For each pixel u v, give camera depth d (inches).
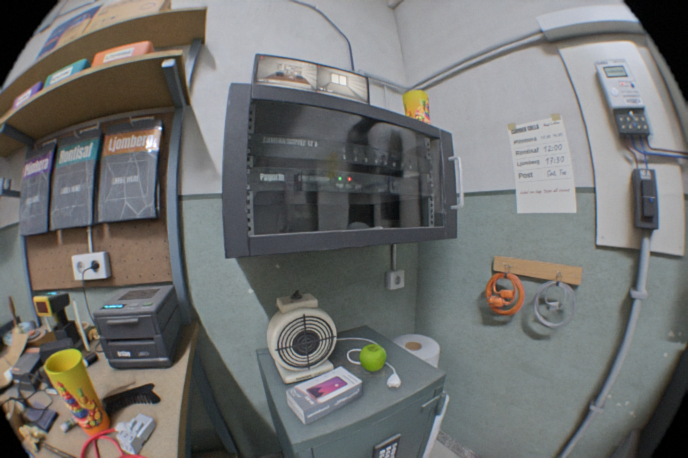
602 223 13.40
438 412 21.67
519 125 21.19
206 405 23.96
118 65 9.27
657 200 5.53
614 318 11.74
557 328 18.82
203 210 24.72
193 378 24.86
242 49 23.46
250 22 22.83
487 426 25.87
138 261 20.51
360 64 32.47
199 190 24.21
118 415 7.35
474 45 22.69
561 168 17.48
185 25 15.19
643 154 6.40
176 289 22.33
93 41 7.65
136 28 11.09
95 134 13.98
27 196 8.33
